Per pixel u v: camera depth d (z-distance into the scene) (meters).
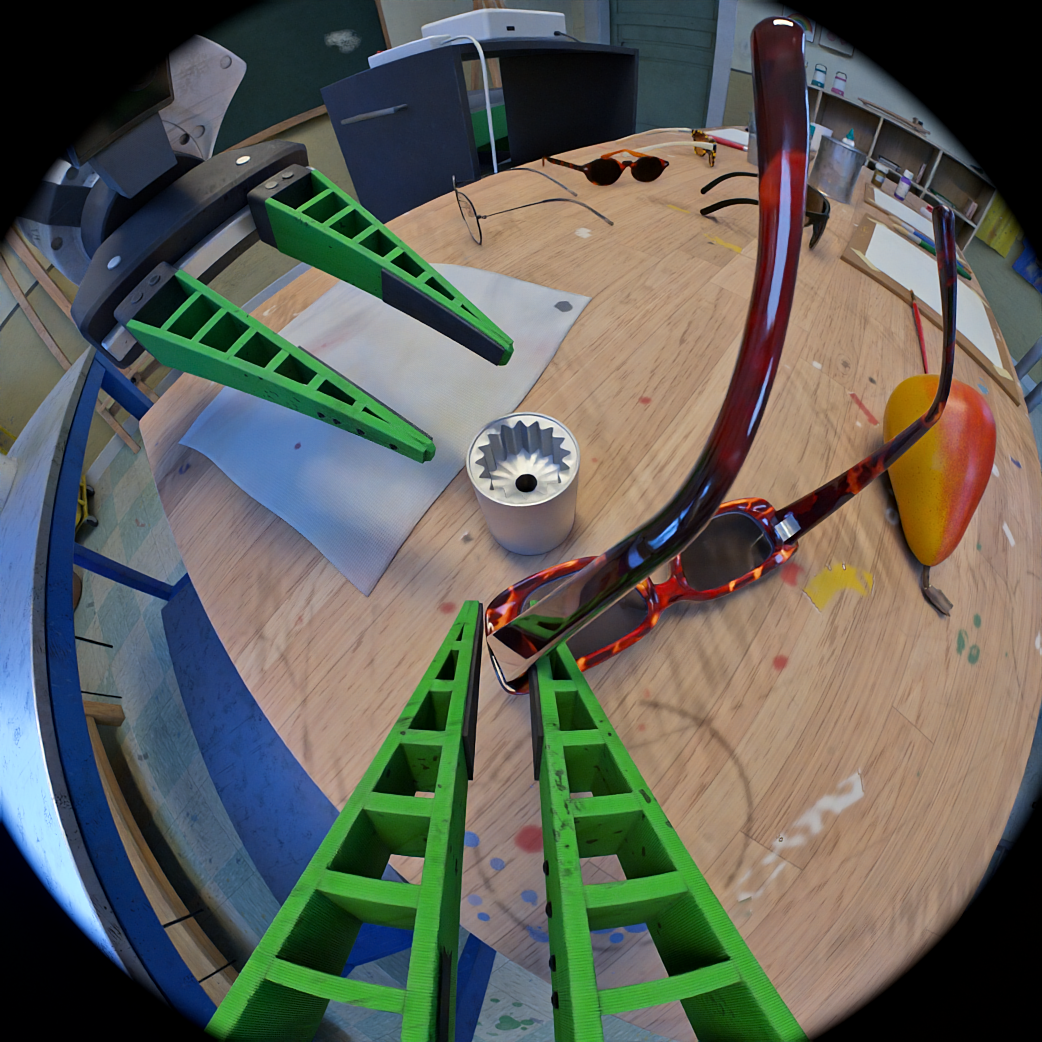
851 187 0.334
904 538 0.146
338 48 0.815
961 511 0.106
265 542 0.182
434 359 0.222
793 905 0.087
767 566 0.138
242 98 0.754
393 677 0.149
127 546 1.123
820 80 0.747
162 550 1.087
